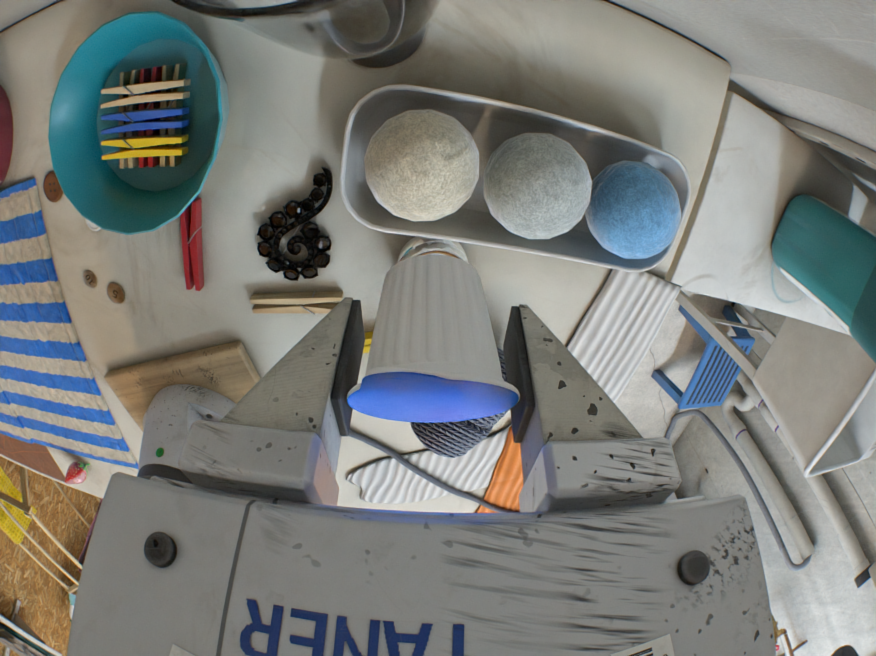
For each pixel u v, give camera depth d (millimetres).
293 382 87
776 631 814
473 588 52
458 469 432
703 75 220
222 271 293
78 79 165
